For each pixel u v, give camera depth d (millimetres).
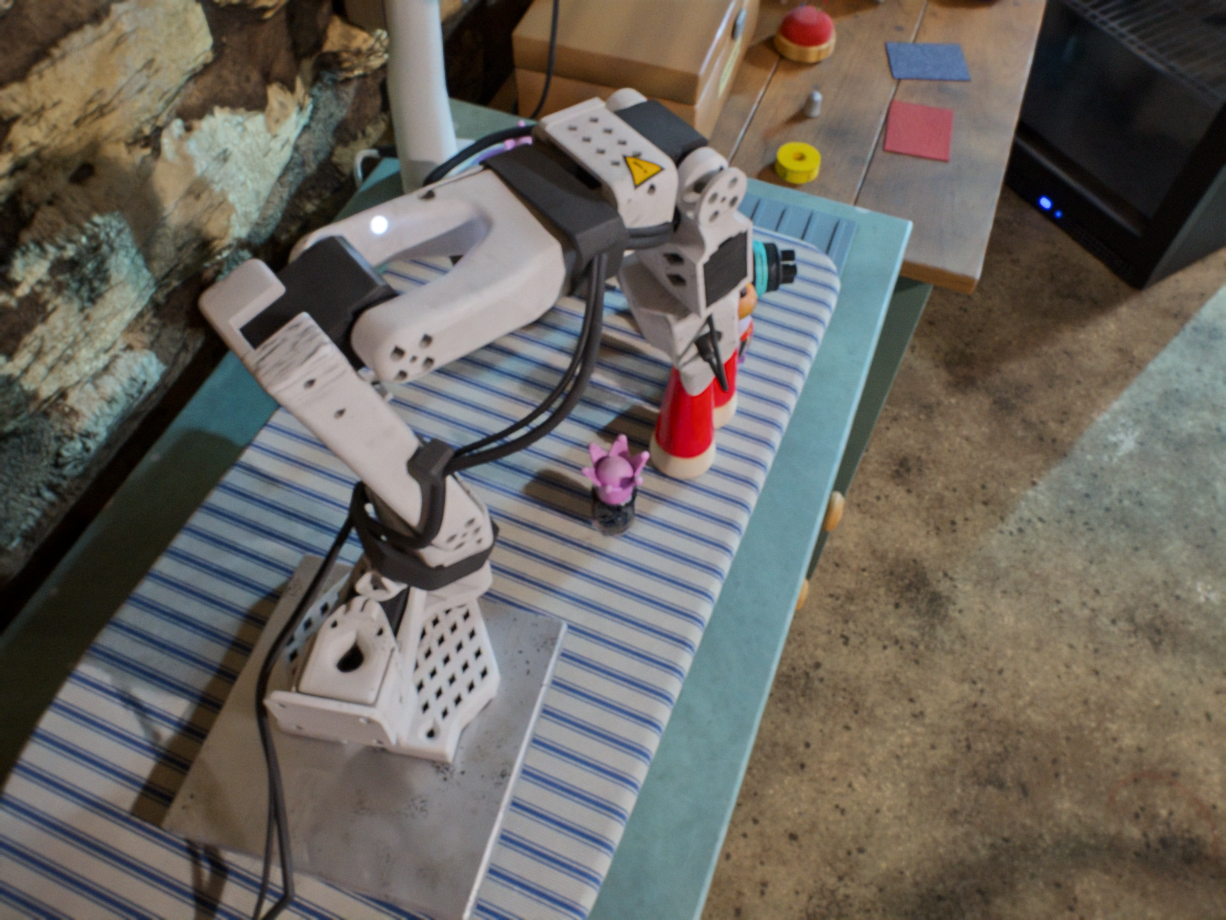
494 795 457
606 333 640
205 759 463
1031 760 1435
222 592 529
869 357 765
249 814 450
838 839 1365
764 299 660
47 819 461
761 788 1402
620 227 328
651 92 928
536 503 565
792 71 1120
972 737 1452
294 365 287
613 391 613
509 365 622
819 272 676
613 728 492
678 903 539
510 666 493
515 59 947
